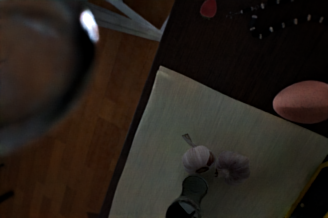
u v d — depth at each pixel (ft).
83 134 5.013
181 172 1.351
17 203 6.358
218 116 1.202
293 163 1.128
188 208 1.018
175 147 1.328
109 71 4.453
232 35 1.104
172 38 1.203
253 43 1.081
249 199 1.247
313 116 0.902
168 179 1.391
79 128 5.013
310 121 0.930
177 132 1.302
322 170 1.054
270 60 1.072
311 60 1.017
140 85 4.299
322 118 0.907
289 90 0.956
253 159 1.193
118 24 2.257
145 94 1.326
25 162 5.859
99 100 4.677
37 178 5.841
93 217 5.480
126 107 4.503
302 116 0.923
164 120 1.310
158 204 1.457
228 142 1.217
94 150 5.009
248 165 1.112
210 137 1.244
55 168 5.540
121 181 1.510
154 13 3.914
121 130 4.659
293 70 1.049
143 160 1.416
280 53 1.052
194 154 1.124
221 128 1.211
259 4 1.036
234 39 1.105
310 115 0.904
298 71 1.044
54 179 5.638
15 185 6.209
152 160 1.396
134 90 4.364
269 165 1.171
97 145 4.950
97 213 5.406
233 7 1.075
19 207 6.369
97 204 5.340
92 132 4.918
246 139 1.180
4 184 6.364
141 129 1.372
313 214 1.017
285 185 1.164
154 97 1.298
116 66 4.378
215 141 1.240
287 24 0.994
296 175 1.135
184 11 1.153
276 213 1.211
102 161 5.002
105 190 5.160
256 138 1.161
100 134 4.858
